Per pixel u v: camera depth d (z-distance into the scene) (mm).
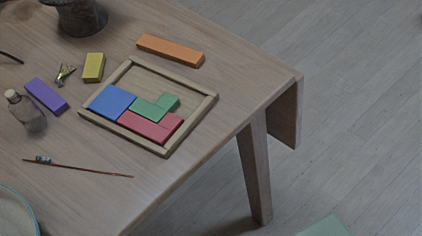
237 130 830
